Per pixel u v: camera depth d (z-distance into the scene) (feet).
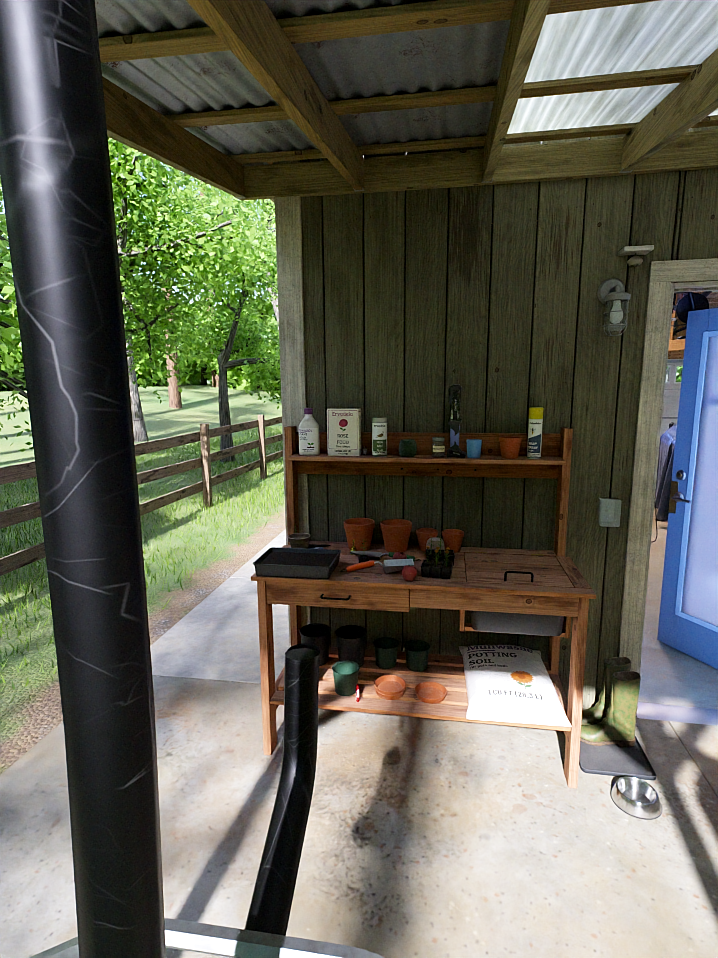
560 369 8.483
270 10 4.259
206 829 6.941
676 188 7.826
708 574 10.738
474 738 8.661
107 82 5.235
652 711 9.324
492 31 4.693
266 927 0.323
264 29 3.963
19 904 6.004
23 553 14.986
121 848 0.167
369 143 7.816
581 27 4.701
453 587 7.311
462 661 9.251
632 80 5.692
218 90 5.757
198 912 5.870
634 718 8.367
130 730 0.165
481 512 9.073
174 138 6.474
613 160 7.773
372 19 4.269
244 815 7.155
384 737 8.693
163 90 5.860
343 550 8.960
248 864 6.434
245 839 6.782
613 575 8.902
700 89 5.325
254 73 4.040
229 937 0.302
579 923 5.734
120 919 0.170
